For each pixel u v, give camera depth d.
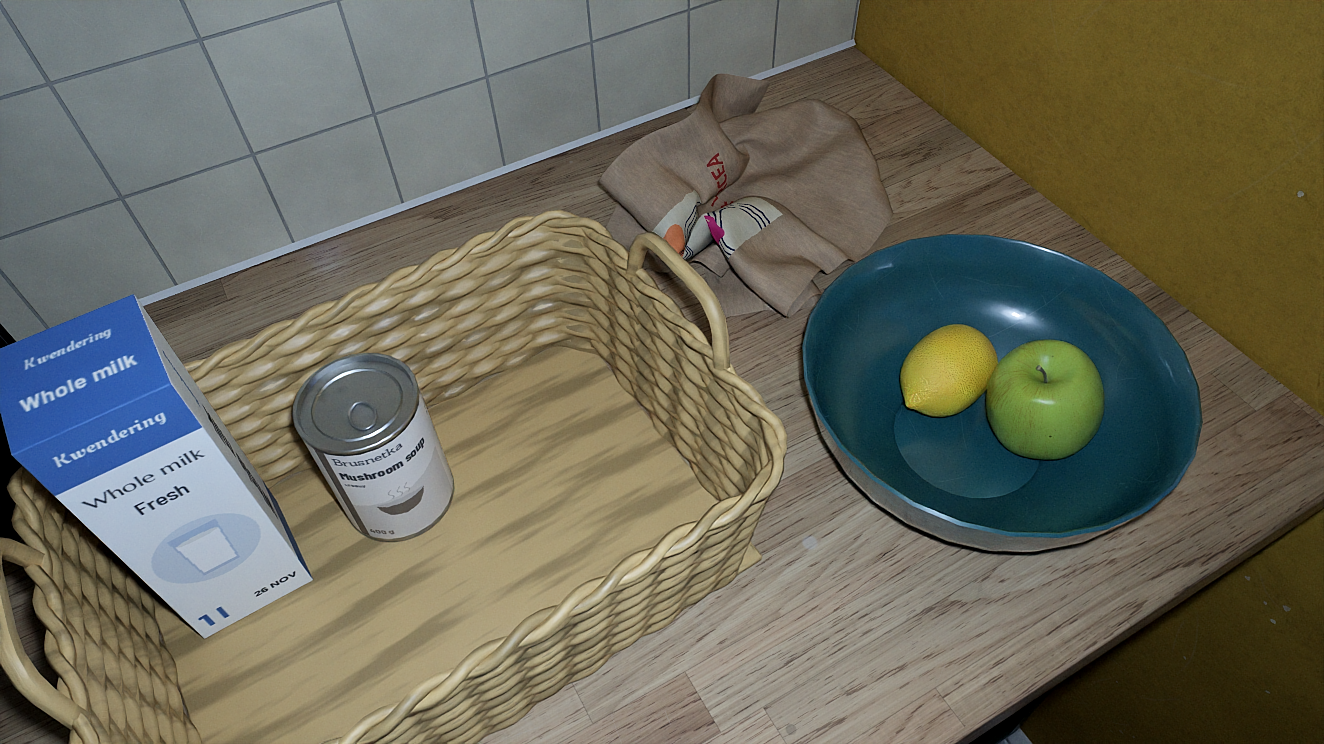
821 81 0.940
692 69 0.893
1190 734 0.954
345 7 0.685
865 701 0.550
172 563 0.518
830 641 0.574
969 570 0.601
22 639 0.588
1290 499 0.627
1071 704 1.133
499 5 0.745
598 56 0.828
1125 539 0.612
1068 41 0.738
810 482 0.646
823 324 0.644
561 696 0.557
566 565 0.604
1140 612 0.580
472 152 0.831
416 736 0.471
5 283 0.699
